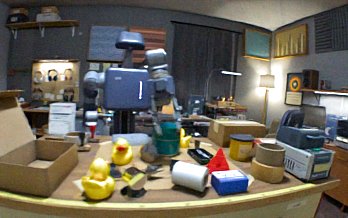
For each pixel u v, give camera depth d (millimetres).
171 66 3014
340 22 1745
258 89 3363
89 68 2780
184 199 402
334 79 1982
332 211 1446
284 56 2875
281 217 447
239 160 661
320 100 2228
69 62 2676
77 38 2672
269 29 3196
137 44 1089
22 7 2347
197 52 3033
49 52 2613
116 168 508
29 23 2290
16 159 405
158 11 2844
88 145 663
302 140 509
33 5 2359
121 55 2792
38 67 2582
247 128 834
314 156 463
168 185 462
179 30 2908
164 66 614
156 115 576
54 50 2626
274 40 3108
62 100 2736
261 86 3146
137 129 3056
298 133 518
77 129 2300
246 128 833
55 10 2393
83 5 2605
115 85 1091
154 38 2838
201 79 3073
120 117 1320
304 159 481
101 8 2670
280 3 2126
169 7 2762
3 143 366
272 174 480
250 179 508
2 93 391
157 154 641
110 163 538
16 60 2508
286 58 2911
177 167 452
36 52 2566
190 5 2636
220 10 2705
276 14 2495
